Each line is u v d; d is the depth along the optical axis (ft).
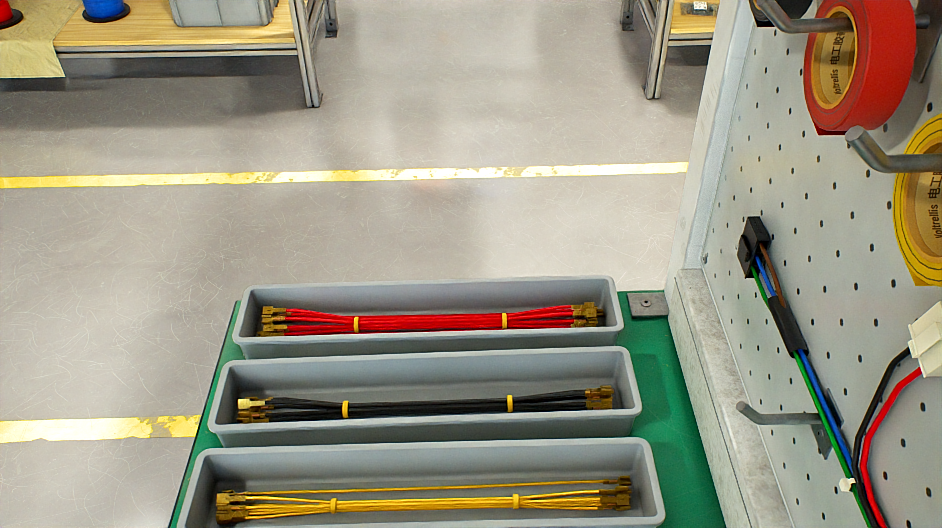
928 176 0.945
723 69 1.858
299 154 7.831
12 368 5.829
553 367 2.181
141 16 8.376
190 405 5.544
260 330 2.377
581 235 6.839
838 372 1.397
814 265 1.481
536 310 2.335
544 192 7.305
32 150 7.944
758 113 1.748
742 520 1.751
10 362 5.873
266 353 2.248
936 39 1.084
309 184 7.457
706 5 8.218
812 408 1.507
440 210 7.131
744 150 1.840
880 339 1.252
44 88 8.853
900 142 1.182
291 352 2.248
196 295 6.364
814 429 1.490
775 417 1.425
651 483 1.845
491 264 6.581
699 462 2.023
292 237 6.883
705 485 1.974
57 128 8.240
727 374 1.956
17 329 6.120
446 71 9.028
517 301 2.408
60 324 6.151
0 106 8.576
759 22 1.435
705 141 2.006
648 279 6.415
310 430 2.007
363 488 1.971
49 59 8.059
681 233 2.252
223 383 2.086
